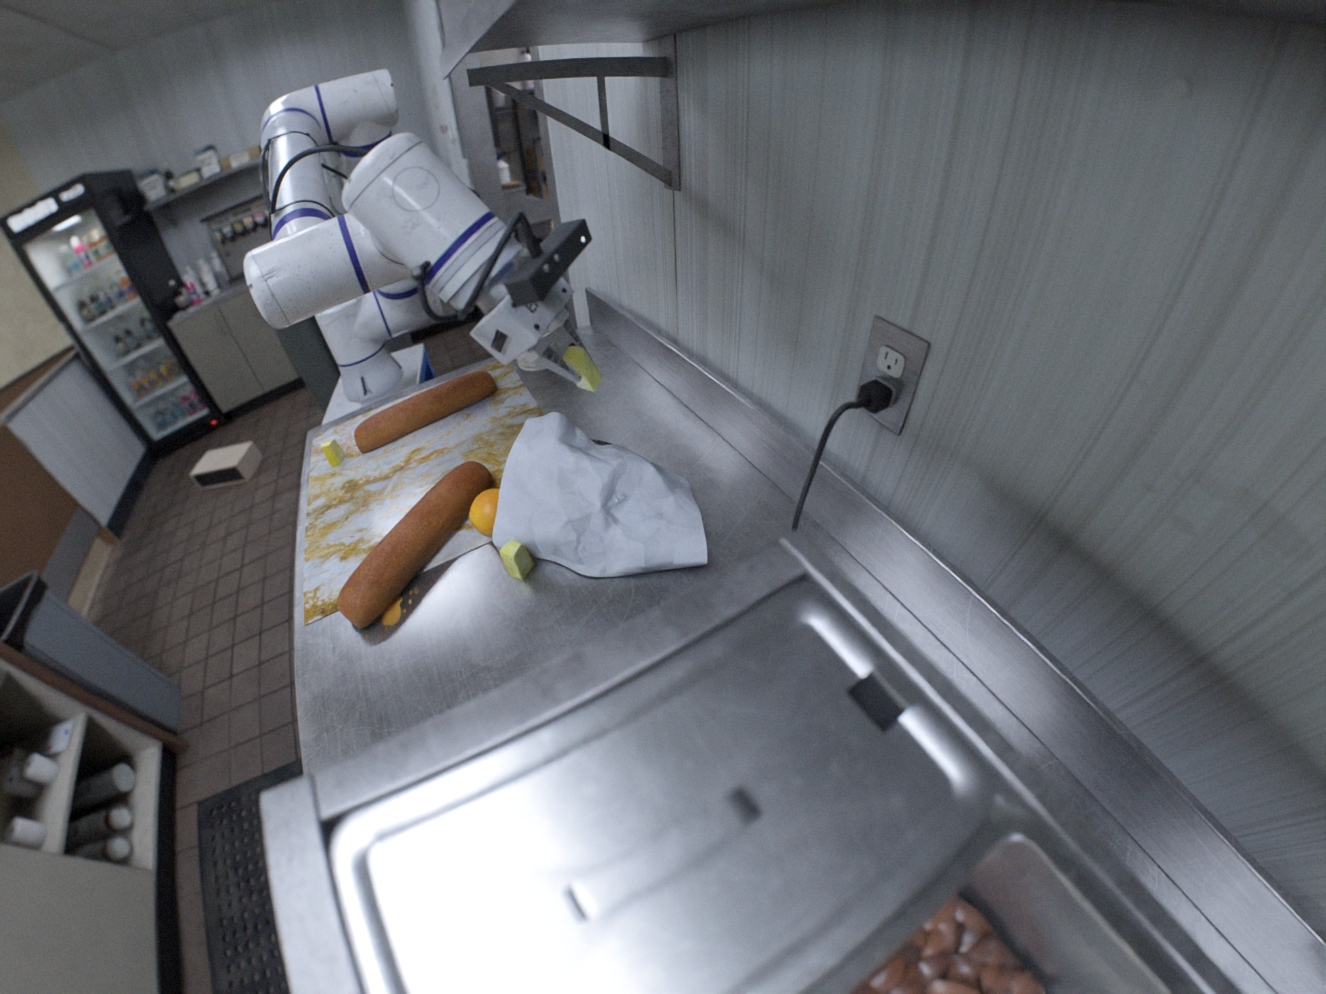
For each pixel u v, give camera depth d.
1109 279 0.222
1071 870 0.136
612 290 0.974
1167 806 0.232
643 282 0.834
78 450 1.558
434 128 2.377
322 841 0.163
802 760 0.202
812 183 0.414
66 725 0.640
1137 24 0.125
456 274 0.373
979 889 0.183
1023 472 0.344
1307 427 0.132
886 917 0.140
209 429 2.504
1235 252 0.142
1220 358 0.172
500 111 2.715
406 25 2.125
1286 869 0.140
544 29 0.364
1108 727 0.288
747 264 0.563
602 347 1.003
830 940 0.136
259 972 0.596
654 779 0.200
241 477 2.072
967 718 0.205
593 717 0.221
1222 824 0.199
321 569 0.572
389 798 0.187
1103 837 0.277
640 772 0.202
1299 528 0.146
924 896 0.145
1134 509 0.258
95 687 0.783
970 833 0.160
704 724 0.220
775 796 0.190
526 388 0.890
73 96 1.118
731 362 0.696
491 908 0.152
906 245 0.359
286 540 1.768
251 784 0.983
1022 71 0.199
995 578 0.409
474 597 0.544
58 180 1.309
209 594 1.526
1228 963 0.148
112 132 1.402
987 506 0.392
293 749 1.102
